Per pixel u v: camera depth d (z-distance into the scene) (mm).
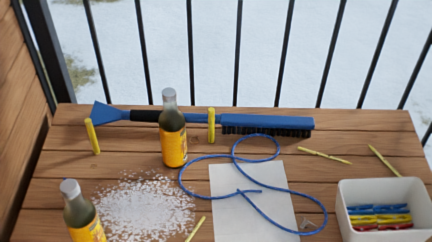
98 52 1107
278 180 1000
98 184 984
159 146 1059
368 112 1149
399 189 932
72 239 822
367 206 944
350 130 1109
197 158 1030
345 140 1084
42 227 911
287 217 938
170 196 966
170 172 1009
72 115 1120
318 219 937
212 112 993
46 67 1125
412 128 1115
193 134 1086
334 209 954
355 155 1057
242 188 984
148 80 1174
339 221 913
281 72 1152
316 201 960
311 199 967
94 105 1089
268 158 1034
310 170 1021
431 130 1310
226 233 910
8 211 954
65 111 1129
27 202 949
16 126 984
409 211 939
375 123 1124
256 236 907
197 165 1024
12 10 955
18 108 992
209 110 992
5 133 934
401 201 958
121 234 904
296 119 1064
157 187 981
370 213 938
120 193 969
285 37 1072
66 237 897
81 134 1079
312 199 965
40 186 977
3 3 915
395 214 944
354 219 926
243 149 1058
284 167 1025
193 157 1039
